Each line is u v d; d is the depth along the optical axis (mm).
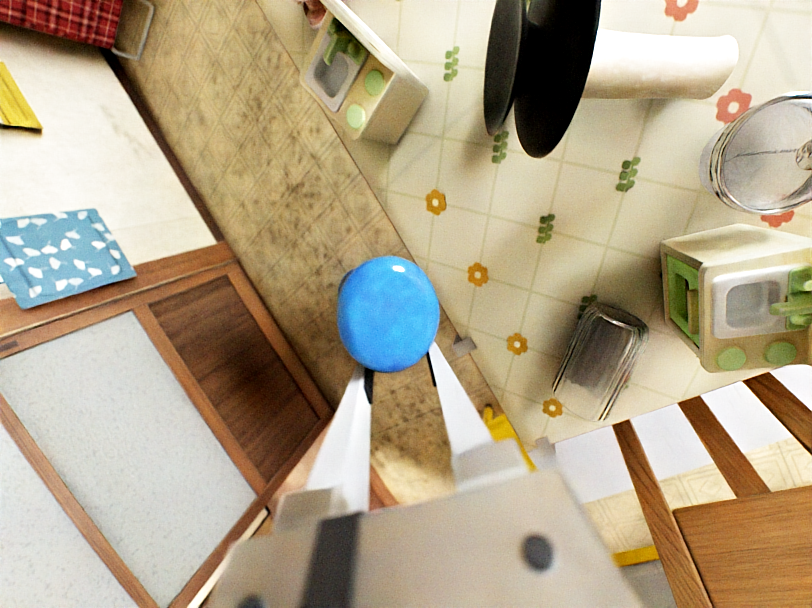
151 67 1323
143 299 1086
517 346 376
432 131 334
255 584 61
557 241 322
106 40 1197
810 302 177
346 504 88
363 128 268
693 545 300
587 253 315
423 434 1394
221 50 1165
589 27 167
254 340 1400
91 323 932
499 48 251
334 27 238
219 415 1139
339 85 272
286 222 1307
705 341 220
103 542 753
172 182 1365
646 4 238
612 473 850
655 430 768
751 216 254
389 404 1411
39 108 1037
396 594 53
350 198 1161
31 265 816
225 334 1299
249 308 1440
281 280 1421
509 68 244
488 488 66
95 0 1065
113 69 1346
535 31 205
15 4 929
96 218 997
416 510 66
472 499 65
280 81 1115
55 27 1041
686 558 293
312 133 1134
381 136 308
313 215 1246
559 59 187
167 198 1312
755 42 220
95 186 1090
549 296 343
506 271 353
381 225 1149
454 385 123
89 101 1199
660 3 234
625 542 1183
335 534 65
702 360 228
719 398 688
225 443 1104
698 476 996
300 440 1364
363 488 111
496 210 336
